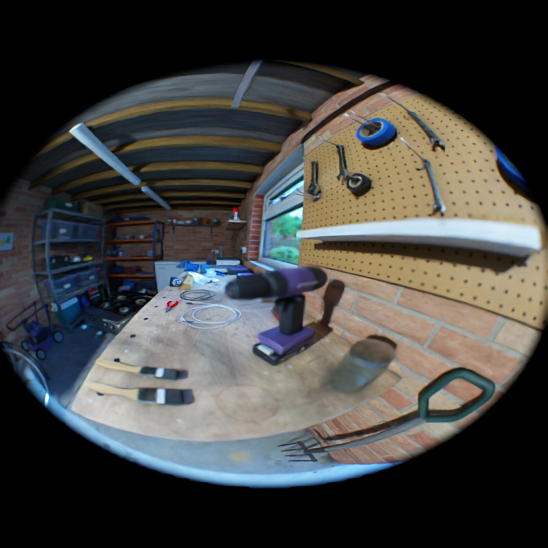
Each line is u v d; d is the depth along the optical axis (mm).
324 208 438
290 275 243
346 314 397
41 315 480
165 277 2386
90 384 77
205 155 891
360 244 327
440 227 98
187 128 442
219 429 89
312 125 379
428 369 137
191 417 104
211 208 2703
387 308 277
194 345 322
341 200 362
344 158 297
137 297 1740
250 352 321
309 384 211
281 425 107
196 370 232
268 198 1446
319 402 158
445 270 149
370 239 263
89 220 1314
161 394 133
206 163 1007
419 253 194
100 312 1092
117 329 1041
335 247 412
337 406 141
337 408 136
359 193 298
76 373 326
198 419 103
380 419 138
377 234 190
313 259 517
